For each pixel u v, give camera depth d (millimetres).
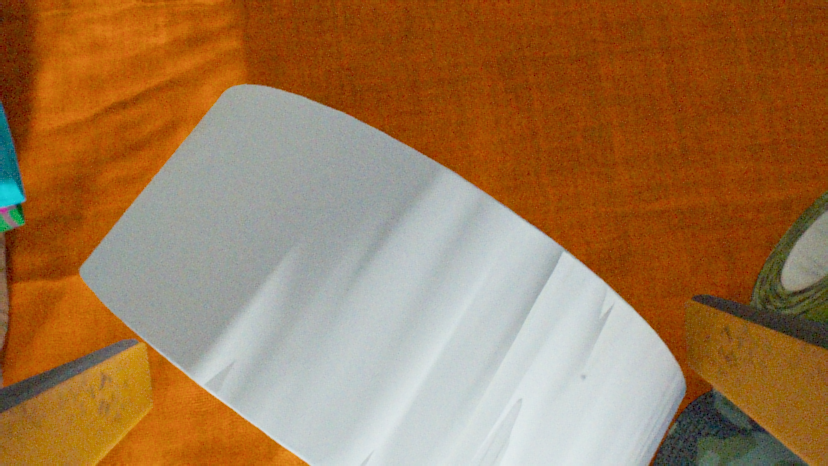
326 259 78
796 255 176
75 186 190
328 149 83
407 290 76
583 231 192
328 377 73
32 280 183
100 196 190
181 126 196
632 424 89
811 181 198
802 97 206
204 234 83
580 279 82
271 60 203
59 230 187
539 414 79
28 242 185
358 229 78
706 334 92
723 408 170
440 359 75
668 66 207
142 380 98
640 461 96
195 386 177
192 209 87
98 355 90
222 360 75
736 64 208
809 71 208
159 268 84
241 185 85
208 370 75
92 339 179
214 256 81
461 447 75
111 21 204
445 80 203
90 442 82
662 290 188
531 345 79
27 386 75
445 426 75
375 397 73
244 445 173
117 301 84
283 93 92
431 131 199
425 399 74
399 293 76
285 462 172
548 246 80
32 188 190
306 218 80
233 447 173
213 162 91
